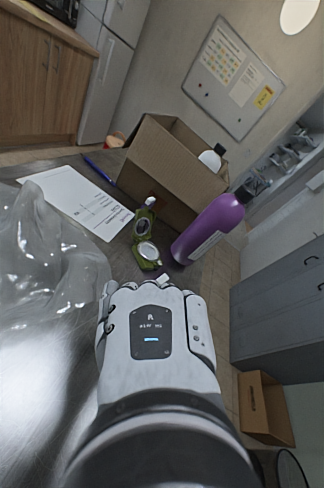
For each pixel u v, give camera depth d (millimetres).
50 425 185
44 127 1621
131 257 388
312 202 2278
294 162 4001
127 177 494
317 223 1959
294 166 3874
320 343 1059
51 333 231
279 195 3937
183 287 426
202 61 1880
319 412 1200
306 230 2032
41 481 163
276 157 4644
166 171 442
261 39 1693
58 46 1294
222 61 1839
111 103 2124
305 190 2942
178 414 50
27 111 1401
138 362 89
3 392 180
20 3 1021
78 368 225
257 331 1454
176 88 2074
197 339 104
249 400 1274
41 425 182
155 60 1987
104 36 1508
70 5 1322
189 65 1933
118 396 76
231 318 1826
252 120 2036
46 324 233
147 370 85
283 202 4001
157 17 1800
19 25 1047
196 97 2060
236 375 1469
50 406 193
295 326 1223
